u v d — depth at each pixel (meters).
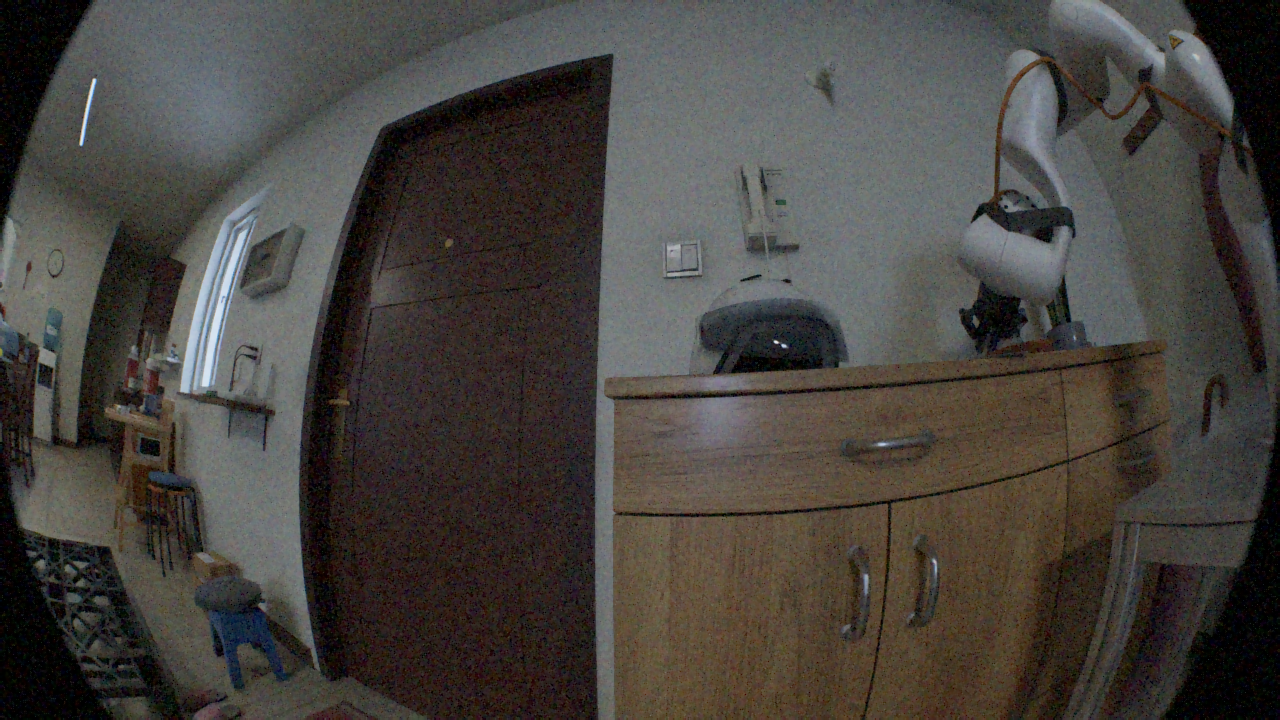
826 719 0.286
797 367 0.618
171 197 1.664
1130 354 0.274
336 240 1.146
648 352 0.805
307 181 1.357
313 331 1.055
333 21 1.058
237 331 1.224
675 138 0.939
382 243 1.167
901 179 0.790
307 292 1.118
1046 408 0.319
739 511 0.382
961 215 0.734
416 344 1.019
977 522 0.313
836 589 0.336
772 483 0.383
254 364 1.062
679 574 0.375
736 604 0.354
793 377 0.397
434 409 0.953
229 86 1.088
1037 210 0.264
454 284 1.041
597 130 0.986
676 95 0.983
